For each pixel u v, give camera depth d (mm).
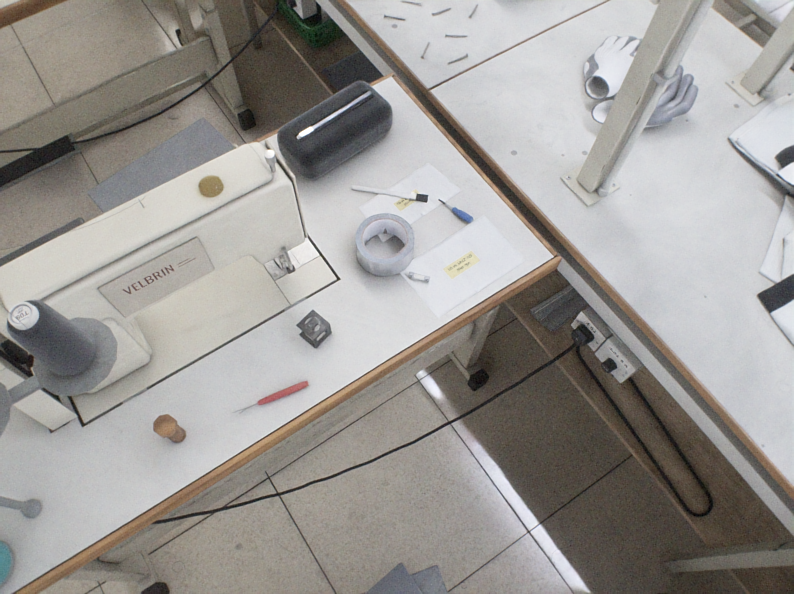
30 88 2274
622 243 1123
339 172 1190
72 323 634
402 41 1335
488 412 1754
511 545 1609
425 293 1078
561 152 1209
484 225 1137
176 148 1589
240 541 1612
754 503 1437
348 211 1153
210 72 2217
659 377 1113
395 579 1136
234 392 1005
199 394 1004
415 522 1631
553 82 1286
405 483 1672
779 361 1027
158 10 2444
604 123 1030
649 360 1112
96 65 2320
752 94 1268
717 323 1056
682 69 1210
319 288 1085
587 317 1186
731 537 1406
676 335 1047
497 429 1734
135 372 1020
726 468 1472
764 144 1198
